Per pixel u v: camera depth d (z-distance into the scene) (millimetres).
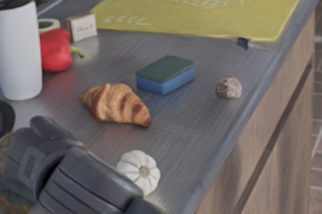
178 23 1514
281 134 1529
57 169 529
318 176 2630
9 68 1191
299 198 1864
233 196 1199
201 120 1114
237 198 1227
